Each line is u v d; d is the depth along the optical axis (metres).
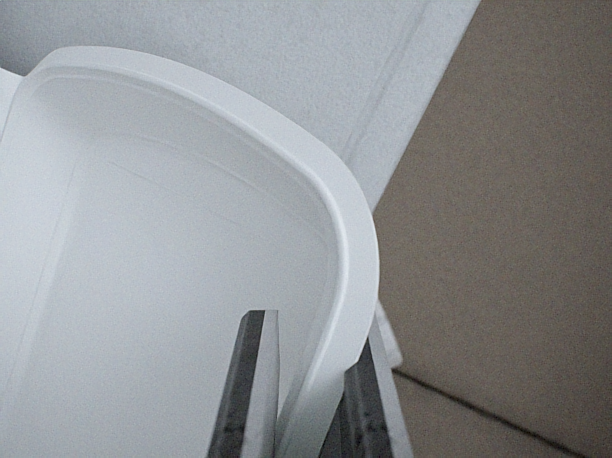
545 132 0.971
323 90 0.219
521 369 1.038
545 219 0.996
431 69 0.221
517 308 1.019
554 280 1.015
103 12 0.210
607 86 0.965
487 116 0.961
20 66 0.212
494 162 0.975
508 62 0.949
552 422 1.058
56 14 0.210
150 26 0.212
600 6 0.943
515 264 1.006
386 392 0.095
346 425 0.098
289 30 0.215
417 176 0.971
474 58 0.945
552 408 1.054
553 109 0.966
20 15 0.209
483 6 0.933
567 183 0.988
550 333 1.030
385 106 0.222
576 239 1.005
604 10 0.945
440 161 0.969
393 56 0.220
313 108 0.220
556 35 0.947
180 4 0.211
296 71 0.218
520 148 0.973
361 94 0.220
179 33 0.213
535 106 0.963
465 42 0.940
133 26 0.212
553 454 1.069
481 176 0.977
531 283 1.013
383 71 0.221
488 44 0.943
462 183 0.977
